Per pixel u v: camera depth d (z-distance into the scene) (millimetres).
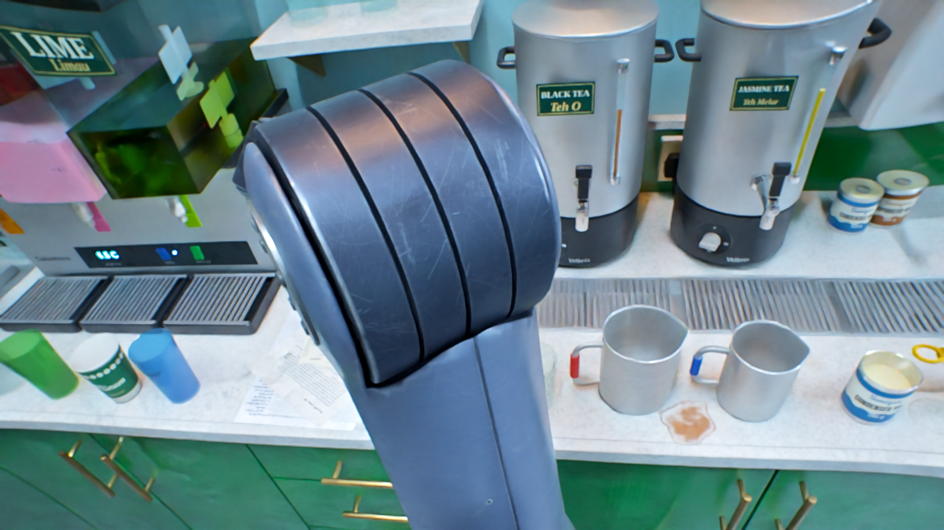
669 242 1099
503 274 183
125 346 1084
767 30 719
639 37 772
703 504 925
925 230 1039
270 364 1001
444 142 167
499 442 233
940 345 859
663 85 1065
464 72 180
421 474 242
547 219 180
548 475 277
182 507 1238
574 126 854
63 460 1144
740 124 823
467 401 212
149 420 948
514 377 220
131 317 1096
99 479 1192
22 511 1412
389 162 162
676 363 780
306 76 1145
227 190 1005
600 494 943
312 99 1182
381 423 227
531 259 185
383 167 162
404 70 1112
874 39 775
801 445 774
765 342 808
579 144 874
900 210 1022
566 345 951
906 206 1017
